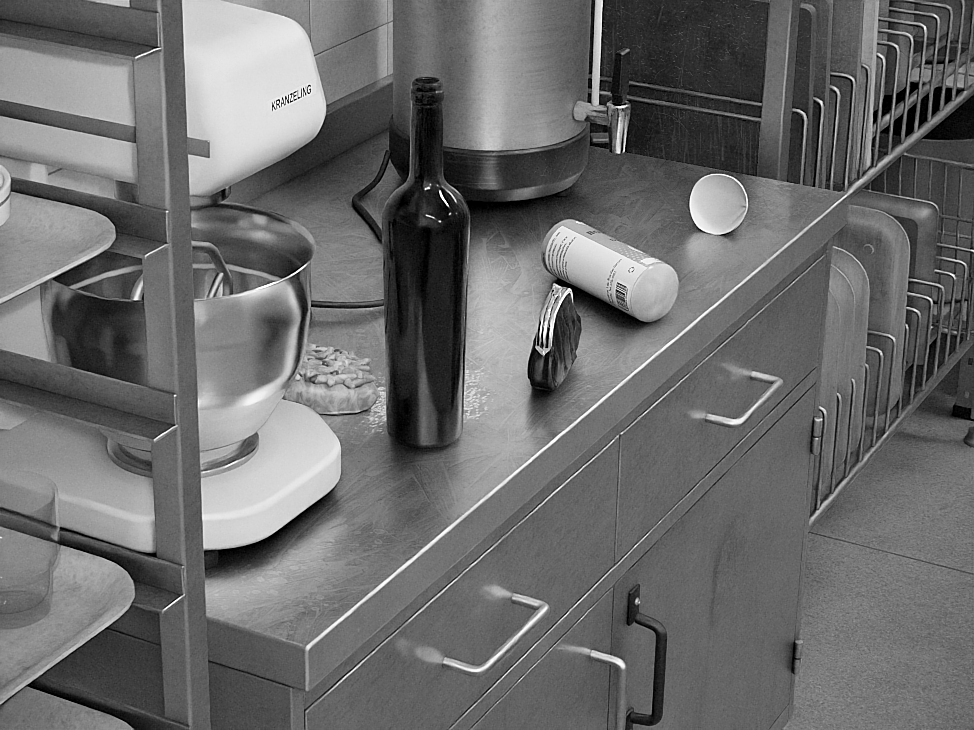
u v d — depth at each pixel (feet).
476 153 8.270
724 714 8.787
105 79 5.564
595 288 7.504
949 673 10.915
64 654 4.761
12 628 4.941
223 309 5.692
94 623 4.876
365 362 6.838
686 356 7.444
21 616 4.989
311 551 5.978
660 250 8.053
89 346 5.750
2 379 5.119
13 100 5.734
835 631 11.260
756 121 9.251
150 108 4.643
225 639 5.653
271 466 6.098
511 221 8.300
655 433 7.477
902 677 10.874
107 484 5.985
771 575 8.951
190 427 4.965
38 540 5.212
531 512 6.709
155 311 4.834
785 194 8.620
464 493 6.299
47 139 5.725
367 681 5.970
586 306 7.563
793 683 9.548
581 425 6.773
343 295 7.617
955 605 11.516
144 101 4.644
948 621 11.368
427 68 8.235
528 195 8.387
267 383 5.882
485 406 6.826
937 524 12.321
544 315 6.845
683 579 8.029
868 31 9.924
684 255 8.011
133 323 5.672
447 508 6.215
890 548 12.062
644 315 7.389
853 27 9.733
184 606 5.111
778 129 8.952
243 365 5.792
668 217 8.366
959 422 13.521
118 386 4.952
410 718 6.254
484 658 6.618
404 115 8.417
